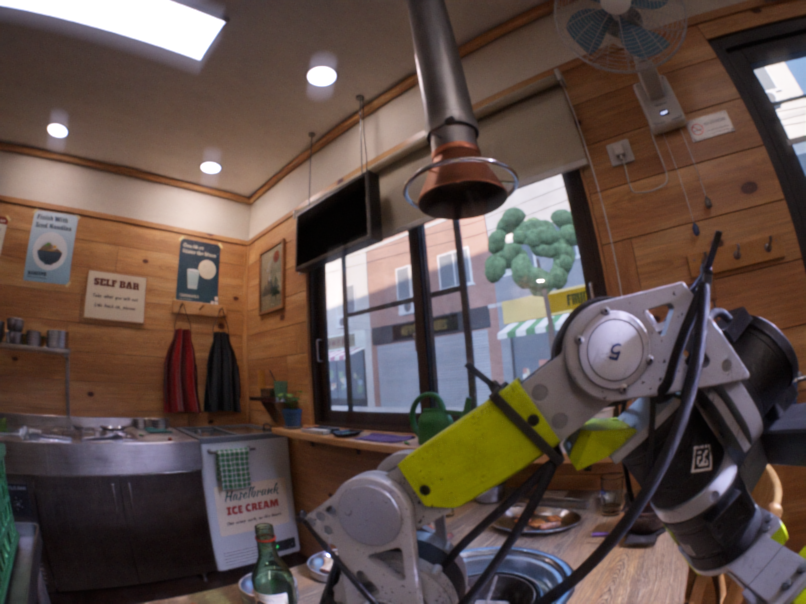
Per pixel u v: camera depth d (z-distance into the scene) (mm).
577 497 946
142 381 2042
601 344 157
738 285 758
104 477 1246
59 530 996
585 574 105
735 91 730
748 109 715
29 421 1401
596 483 985
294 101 1828
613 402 164
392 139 1807
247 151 2232
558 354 179
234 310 2654
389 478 189
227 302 2622
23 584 216
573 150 1139
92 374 1796
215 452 1725
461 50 1490
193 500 1540
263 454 1976
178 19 1105
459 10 1283
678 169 897
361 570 176
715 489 130
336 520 186
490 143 1382
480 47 1470
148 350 2115
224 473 1724
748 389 135
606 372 154
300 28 1332
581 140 1136
